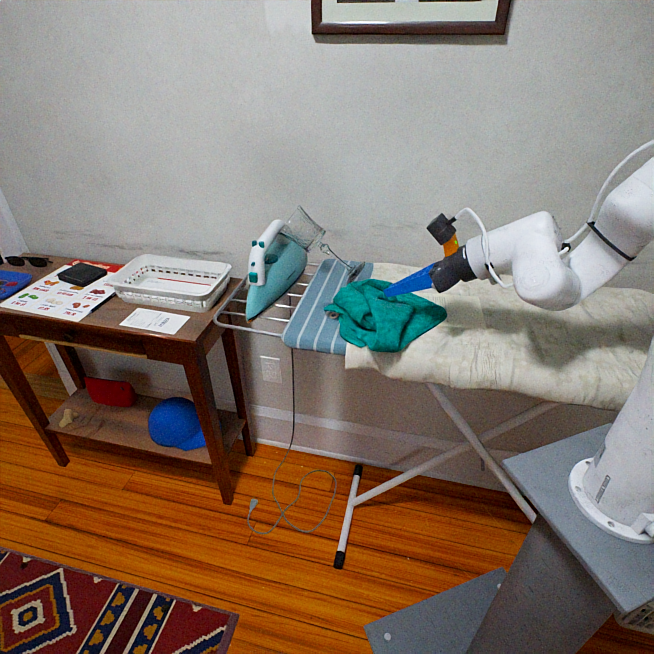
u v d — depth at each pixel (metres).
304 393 1.554
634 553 0.538
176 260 1.248
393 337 0.774
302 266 1.078
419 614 1.240
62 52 1.057
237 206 1.186
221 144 1.096
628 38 0.796
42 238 1.424
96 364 1.747
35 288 1.244
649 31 0.784
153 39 0.991
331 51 0.921
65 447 1.743
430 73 0.901
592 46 0.815
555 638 0.713
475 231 1.070
